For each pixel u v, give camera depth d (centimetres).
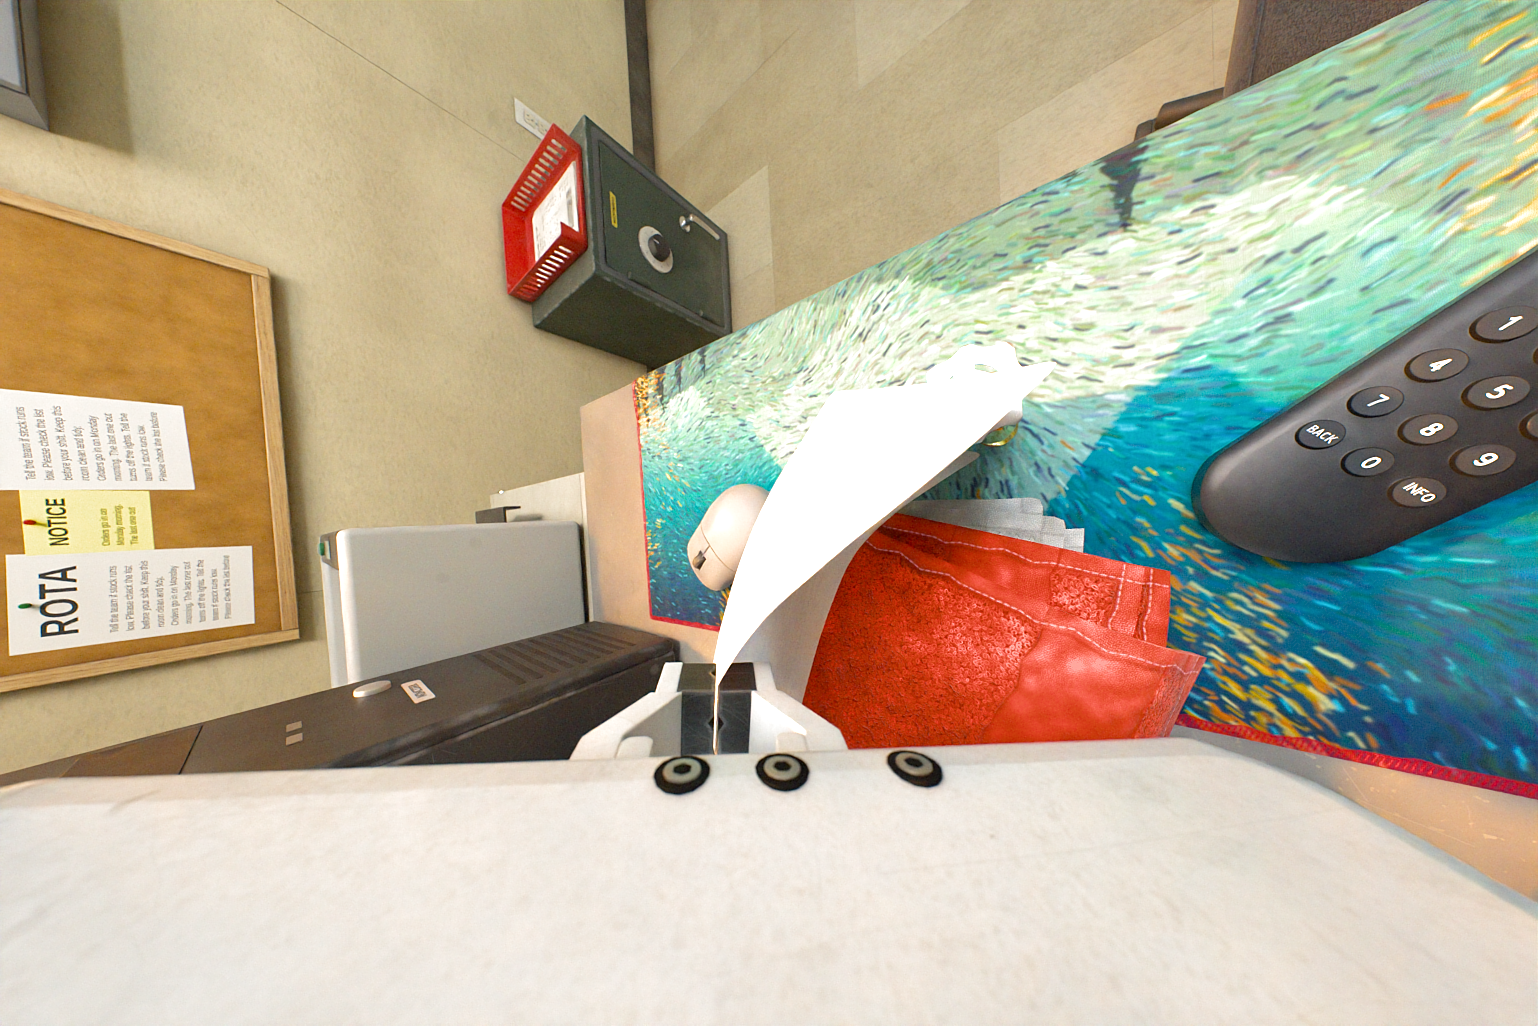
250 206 72.6
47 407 56.5
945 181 86.5
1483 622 12.4
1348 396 12.5
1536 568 11.8
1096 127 70.5
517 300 109.0
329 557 43.6
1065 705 14.5
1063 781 5.7
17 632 54.4
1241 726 15.7
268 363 72.3
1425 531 12.9
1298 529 13.2
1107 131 69.7
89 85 60.5
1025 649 15.1
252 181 72.8
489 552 44.4
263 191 73.8
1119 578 14.8
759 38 115.9
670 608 39.1
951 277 21.3
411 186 91.3
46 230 56.8
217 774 5.1
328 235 80.4
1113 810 5.2
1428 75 12.4
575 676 29.9
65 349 57.7
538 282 101.3
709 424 34.1
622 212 96.1
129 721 61.7
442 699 26.6
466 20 101.1
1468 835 12.8
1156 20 65.2
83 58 60.2
